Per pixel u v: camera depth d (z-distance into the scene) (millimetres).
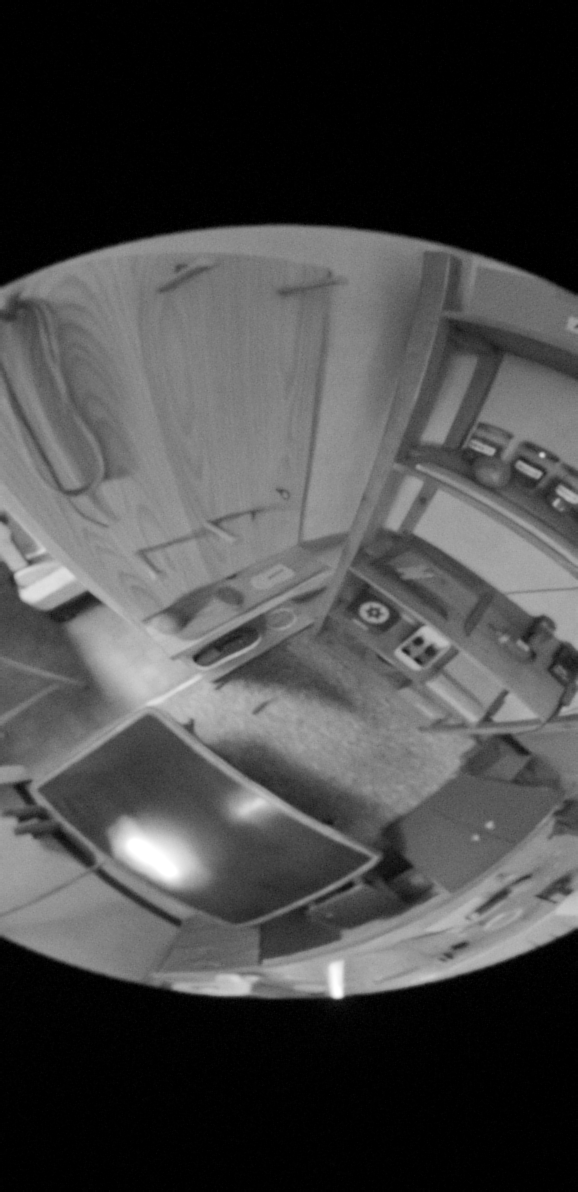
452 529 795
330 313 170
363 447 537
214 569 613
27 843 602
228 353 197
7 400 105
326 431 436
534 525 356
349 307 159
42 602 1352
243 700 1428
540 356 148
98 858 810
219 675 895
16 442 169
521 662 656
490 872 325
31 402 139
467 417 443
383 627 1053
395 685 1368
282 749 1290
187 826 684
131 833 641
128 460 281
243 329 165
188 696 1427
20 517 259
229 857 617
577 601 588
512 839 435
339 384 333
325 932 431
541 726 567
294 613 1023
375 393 386
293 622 1006
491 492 420
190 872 561
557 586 621
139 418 235
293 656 1570
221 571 636
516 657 654
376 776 1205
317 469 530
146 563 404
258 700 1430
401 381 290
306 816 726
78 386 154
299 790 1168
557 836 343
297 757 1268
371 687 1478
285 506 563
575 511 435
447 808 872
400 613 1155
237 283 80
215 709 1396
